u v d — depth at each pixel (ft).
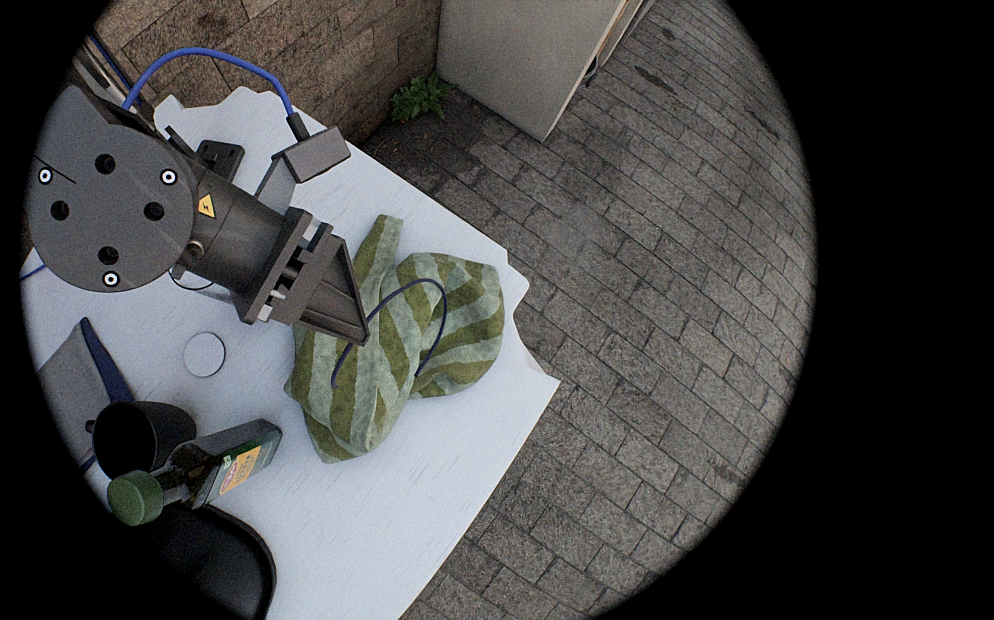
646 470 3.508
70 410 1.256
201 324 1.442
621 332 3.978
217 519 1.187
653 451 3.572
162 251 0.397
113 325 1.422
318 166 0.740
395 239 1.521
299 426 1.335
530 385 1.407
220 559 0.986
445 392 1.319
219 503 1.231
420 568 1.188
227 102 1.798
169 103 1.795
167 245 0.399
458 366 1.301
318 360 1.262
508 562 3.219
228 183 0.678
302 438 1.322
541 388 1.405
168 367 1.381
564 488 3.457
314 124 1.762
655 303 4.095
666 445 3.592
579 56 3.384
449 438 1.339
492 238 4.292
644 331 3.987
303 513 1.237
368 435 1.057
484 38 3.982
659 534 3.286
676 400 3.746
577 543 3.278
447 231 1.603
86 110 0.321
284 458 1.296
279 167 0.719
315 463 1.295
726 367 3.866
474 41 4.112
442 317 1.455
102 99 0.389
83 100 0.316
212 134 1.733
